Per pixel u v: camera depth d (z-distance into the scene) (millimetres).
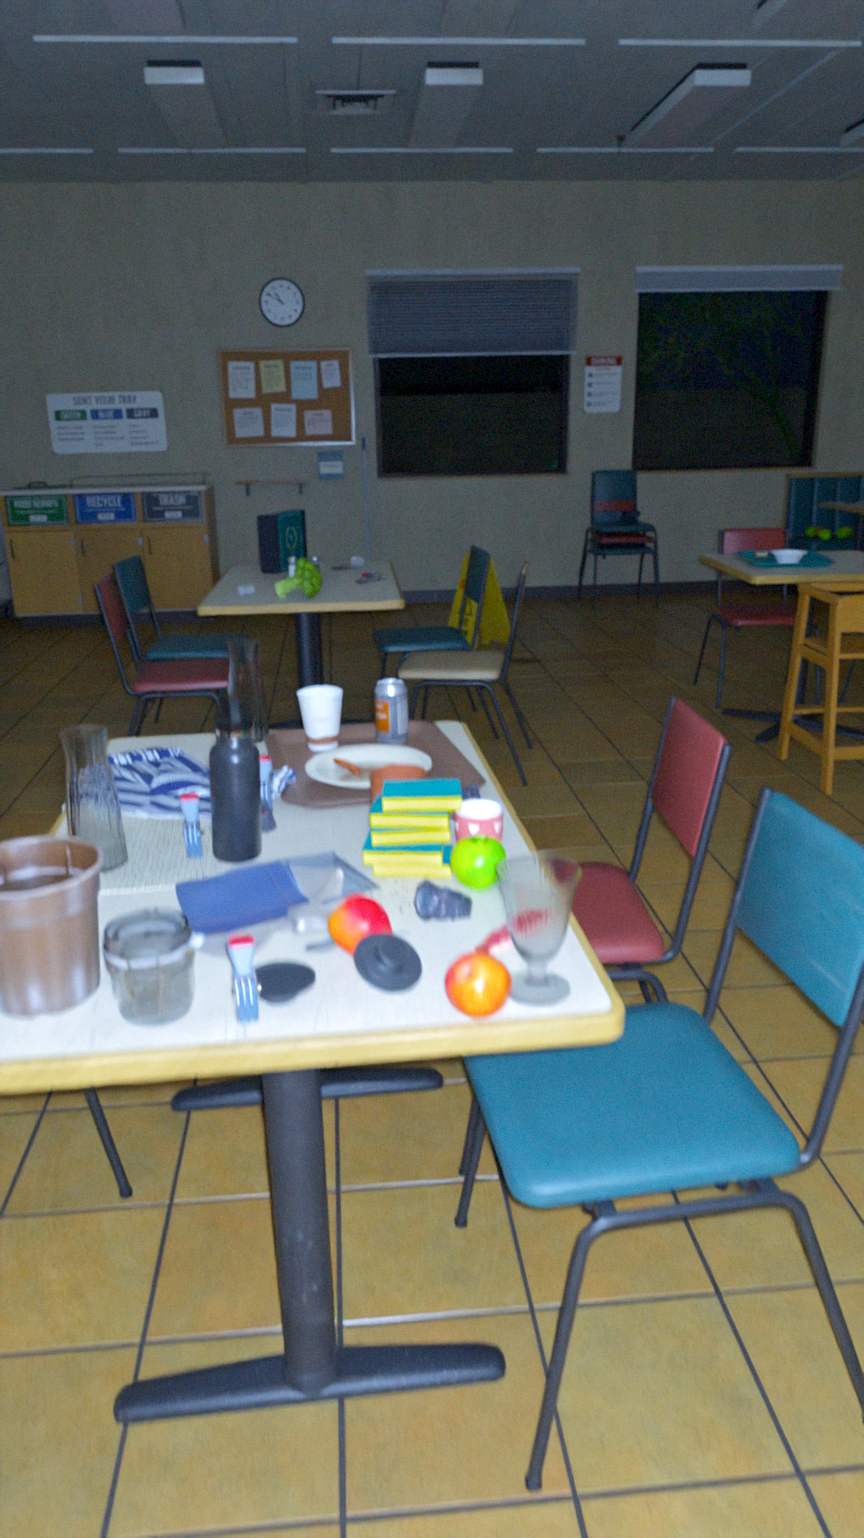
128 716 5199
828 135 6399
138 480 7847
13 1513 1375
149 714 5227
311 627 4015
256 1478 1415
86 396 7629
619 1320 1650
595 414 7985
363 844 1591
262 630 7328
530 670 5978
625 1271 1745
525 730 4516
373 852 1451
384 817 1461
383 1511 1369
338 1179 1975
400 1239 1824
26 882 1217
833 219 7694
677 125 5732
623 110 5791
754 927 1582
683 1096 1473
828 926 1398
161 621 7679
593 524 7891
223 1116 2161
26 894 1071
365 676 5920
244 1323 1660
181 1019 1130
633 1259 1769
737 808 3801
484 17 4148
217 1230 1854
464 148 6514
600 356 7853
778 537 5291
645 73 5179
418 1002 1153
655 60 4994
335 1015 1131
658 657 6234
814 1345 1598
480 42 4666
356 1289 1721
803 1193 1911
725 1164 1345
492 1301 1691
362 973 1168
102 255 7351
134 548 7421
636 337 7834
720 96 5231
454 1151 2041
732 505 8297
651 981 1881
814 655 3984
